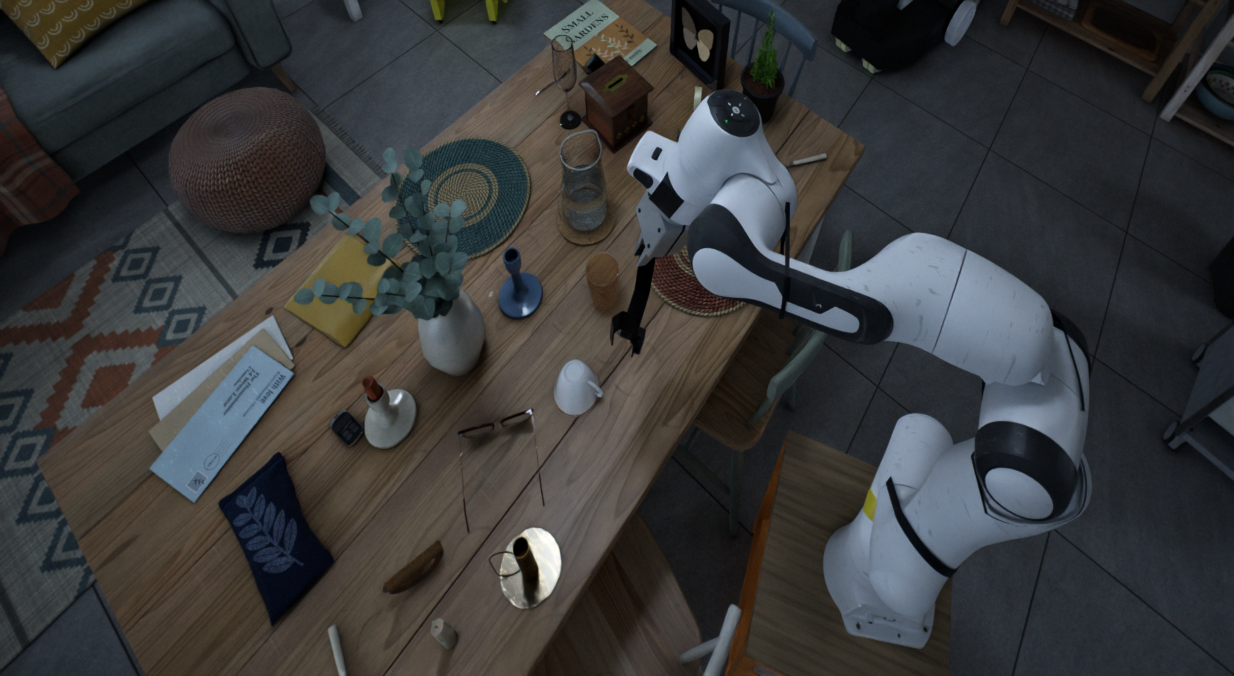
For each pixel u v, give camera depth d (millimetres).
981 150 2746
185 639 960
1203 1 2673
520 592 1024
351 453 1129
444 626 925
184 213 2274
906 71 3012
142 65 2124
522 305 1306
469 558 1048
